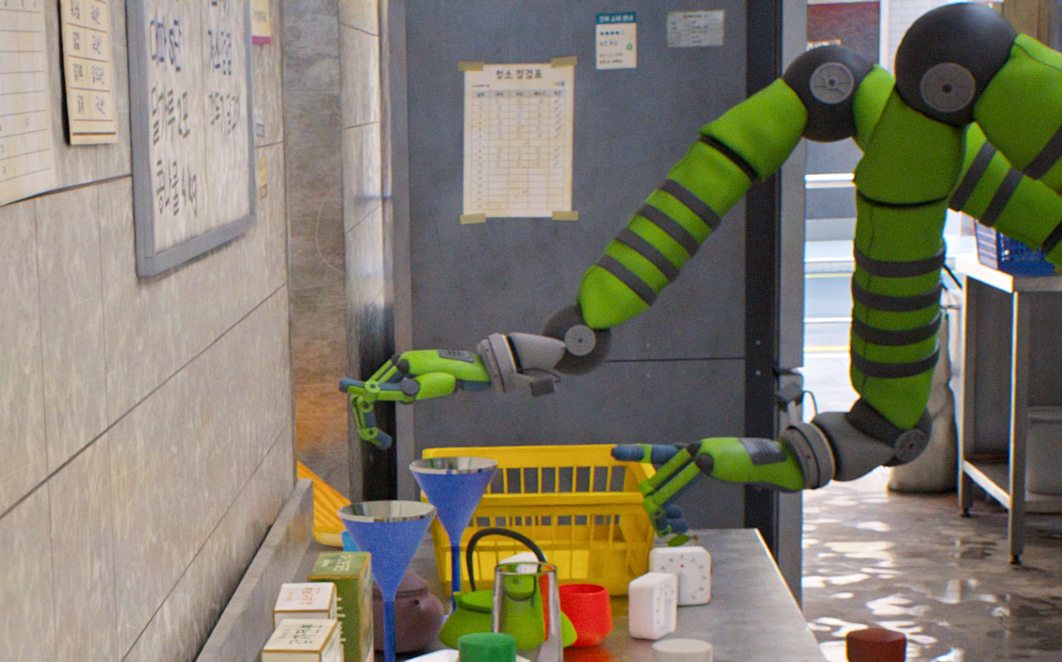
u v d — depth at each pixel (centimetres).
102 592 186.9
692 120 452.5
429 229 464.8
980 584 670.3
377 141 553.6
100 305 187.5
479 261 464.3
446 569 299.6
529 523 471.9
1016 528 692.5
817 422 219.1
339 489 450.7
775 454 216.8
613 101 454.4
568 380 465.5
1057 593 654.7
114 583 192.4
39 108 163.1
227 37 263.6
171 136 220.4
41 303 164.5
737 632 260.7
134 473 202.9
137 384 205.1
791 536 463.7
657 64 451.8
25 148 158.1
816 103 246.0
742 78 449.5
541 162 458.7
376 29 554.9
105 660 187.9
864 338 212.5
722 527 465.4
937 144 198.6
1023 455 688.5
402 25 458.5
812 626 628.0
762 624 264.0
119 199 197.0
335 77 436.9
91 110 182.5
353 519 236.8
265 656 188.6
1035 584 667.2
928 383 214.4
